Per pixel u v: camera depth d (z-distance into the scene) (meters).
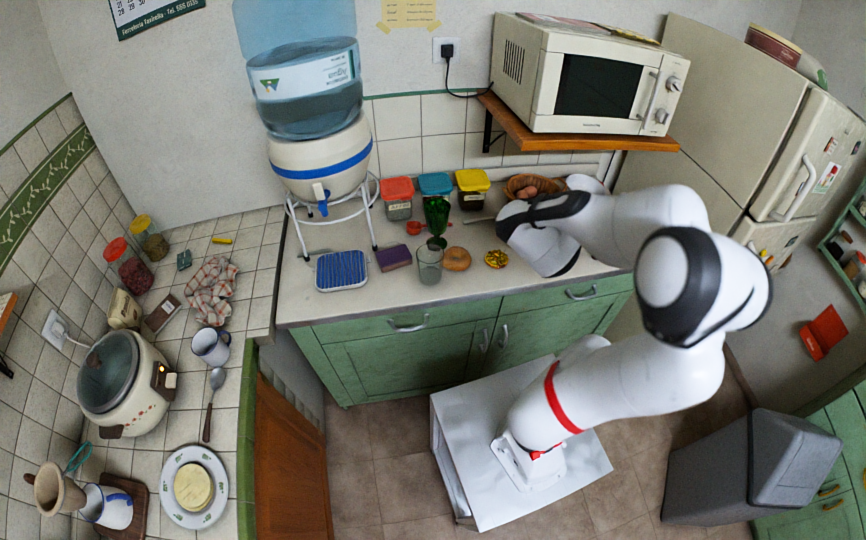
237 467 0.607
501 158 1.194
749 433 0.813
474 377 1.480
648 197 0.364
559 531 1.177
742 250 0.260
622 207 0.404
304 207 1.184
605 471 0.732
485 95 0.933
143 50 0.628
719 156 0.748
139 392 0.563
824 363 0.908
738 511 0.732
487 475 0.755
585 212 0.467
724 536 0.984
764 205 0.624
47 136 0.540
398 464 1.414
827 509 0.508
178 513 0.508
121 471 0.554
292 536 0.760
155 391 0.614
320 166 0.751
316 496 1.063
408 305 0.909
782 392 1.175
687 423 1.422
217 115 0.864
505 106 0.879
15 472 0.321
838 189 0.765
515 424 0.504
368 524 1.235
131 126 0.784
